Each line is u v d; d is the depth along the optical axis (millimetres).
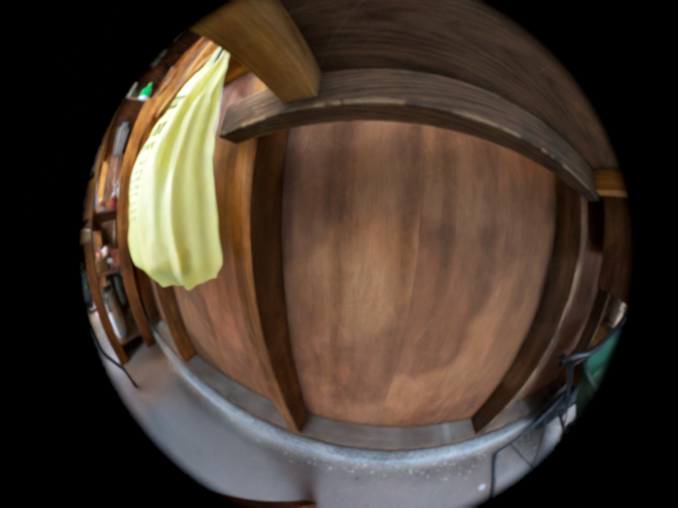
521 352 245
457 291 260
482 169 217
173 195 92
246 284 215
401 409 334
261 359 245
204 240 137
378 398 332
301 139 252
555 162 89
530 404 227
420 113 122
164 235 99
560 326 148
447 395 306
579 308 193
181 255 110
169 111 80
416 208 248
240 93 243
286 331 312
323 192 264
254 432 302
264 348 237
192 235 122
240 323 350
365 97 114
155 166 73
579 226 119
